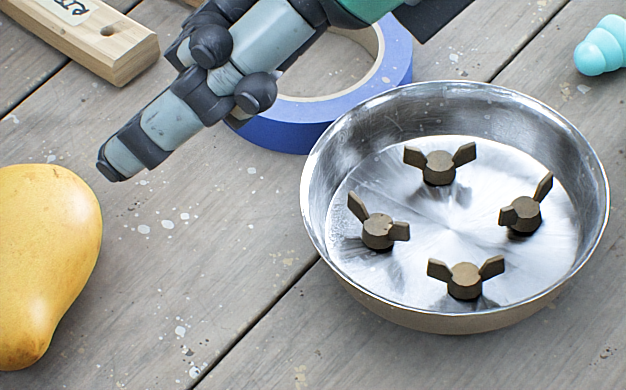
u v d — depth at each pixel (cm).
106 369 82.7
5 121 93.6
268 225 88.2
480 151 89.2
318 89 94.3
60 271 81.3
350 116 87.3
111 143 65.6
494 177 88.0
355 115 87.4
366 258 84.9
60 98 94.5
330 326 83.8
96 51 93.8
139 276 86.3
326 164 86.6
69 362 83.1
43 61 96.5
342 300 84.8
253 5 66.8
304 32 62.1
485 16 97.5
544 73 94.3
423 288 83.6
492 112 88.7
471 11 97.8
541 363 82.0
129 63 94.1
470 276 82.6
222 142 92.0
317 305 84.7
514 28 96.8
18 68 96.3
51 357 83.3
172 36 97.4
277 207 88.9
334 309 84.5
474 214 86.5
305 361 82.5
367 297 81.2
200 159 91.3
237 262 86.7
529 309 81.1
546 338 82.9
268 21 61.7
